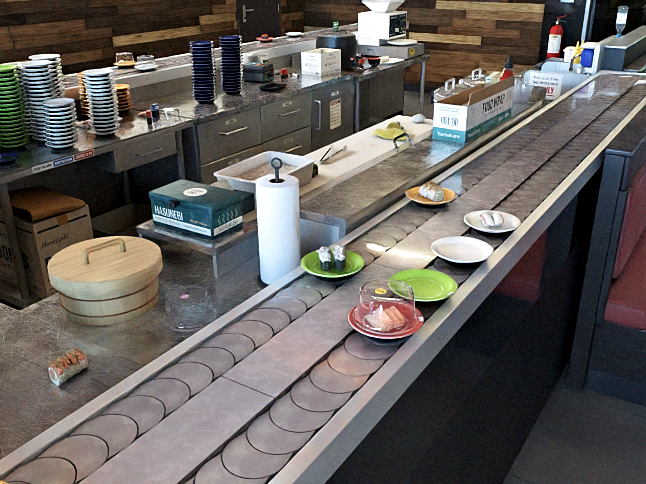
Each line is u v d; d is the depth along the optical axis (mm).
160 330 1565
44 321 1608
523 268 1919
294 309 1409
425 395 1420
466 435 1791
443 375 1497
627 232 2571
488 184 2132
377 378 1173
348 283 1508
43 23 6086
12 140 3131
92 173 3980
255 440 1033
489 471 2134
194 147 3814
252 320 1371
